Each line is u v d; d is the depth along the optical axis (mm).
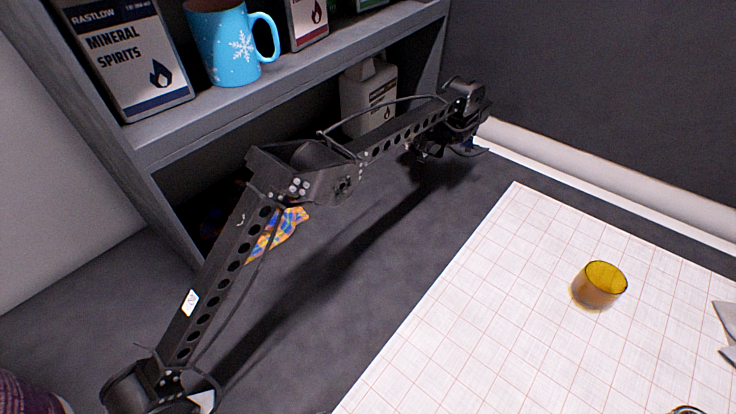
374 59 1032
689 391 607
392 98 1065
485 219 878
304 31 686
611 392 607
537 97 935
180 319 430
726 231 834
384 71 985
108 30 448
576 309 712
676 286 747
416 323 694
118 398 433
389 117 1106
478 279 761
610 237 838
